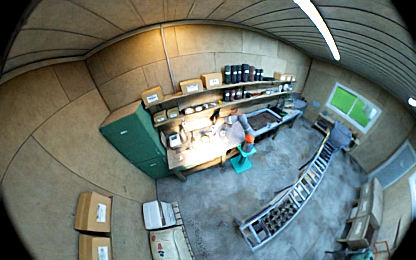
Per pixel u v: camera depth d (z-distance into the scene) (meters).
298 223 0.972
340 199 0.830
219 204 1.656
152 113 1.581
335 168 1.489
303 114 3.531
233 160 2.451
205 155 1.688
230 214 1.471
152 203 1.135
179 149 1.810
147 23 0.652
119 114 1.030
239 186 1.918
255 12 0.625
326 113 2.282
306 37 0.863
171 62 1.201
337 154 1.780
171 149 1.833
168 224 1.051
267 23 0.867
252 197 1.677
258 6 0.487
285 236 0.874
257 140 2.431
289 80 2.127
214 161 2.240
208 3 0.512
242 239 1.049
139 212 0.990
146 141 1.305
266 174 2.027
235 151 2.406
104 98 0.993
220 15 0.797
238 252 0.861
